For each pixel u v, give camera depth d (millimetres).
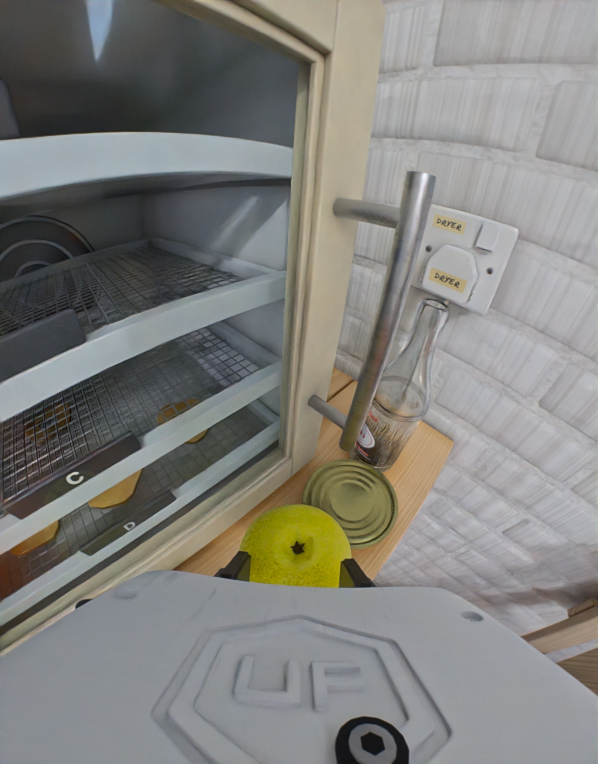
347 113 78
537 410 221
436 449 303
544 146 119
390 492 229
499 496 294
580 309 154
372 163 231
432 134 174
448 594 51
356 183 106
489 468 291
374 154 224
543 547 253
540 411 218
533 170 135
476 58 112
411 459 291
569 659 158
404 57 144
